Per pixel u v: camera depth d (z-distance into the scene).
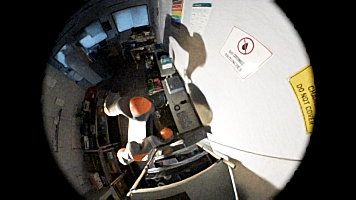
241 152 0.232
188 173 0.501
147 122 1.425
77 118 0.573
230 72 0.249
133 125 1.040
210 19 0.185
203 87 0.511
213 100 0.440
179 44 0.609
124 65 2.450
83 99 0.841
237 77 0.223
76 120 0.535
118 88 1.950
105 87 1.903
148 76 1.342
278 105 0.081
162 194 0.199
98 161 0.491
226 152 0.378
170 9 0.396
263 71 0.111
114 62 2.543
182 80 0.921
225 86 0.306
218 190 0.211
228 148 0.343
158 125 0.984
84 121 0.710
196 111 0.785
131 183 0.823
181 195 0.194
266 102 0.123
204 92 0.519
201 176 0.281
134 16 1.653
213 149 0.579
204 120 0.648
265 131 0.125
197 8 0.188
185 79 0.809
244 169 0.192
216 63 0.307
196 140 0.526
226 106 0.335
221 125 0.410
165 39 1.005
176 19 0.419
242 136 0.243
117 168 0.839
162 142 0.592
